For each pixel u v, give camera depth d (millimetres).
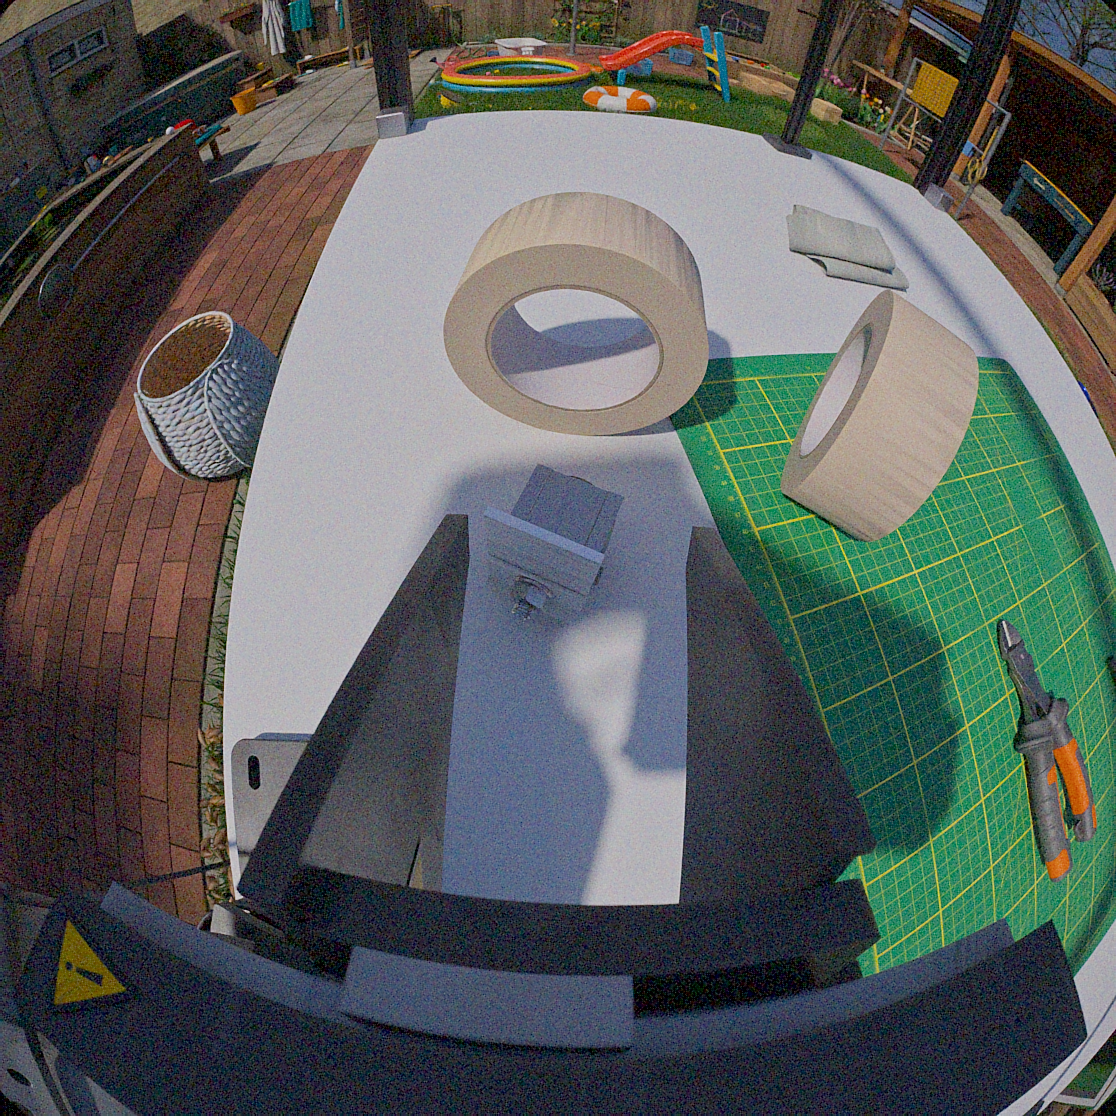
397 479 253
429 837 72
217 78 2446
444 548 84
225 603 1031
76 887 654
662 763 205
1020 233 2936
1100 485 305
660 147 454
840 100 3066
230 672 208
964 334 359
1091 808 153
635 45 2443
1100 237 1571
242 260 1587
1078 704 211
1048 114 2326
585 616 230
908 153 3209
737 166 451
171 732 894
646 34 3621
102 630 966
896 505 176
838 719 211
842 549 248
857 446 171
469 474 256
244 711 201
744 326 317
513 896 178
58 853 681
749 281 342
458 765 200
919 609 236
